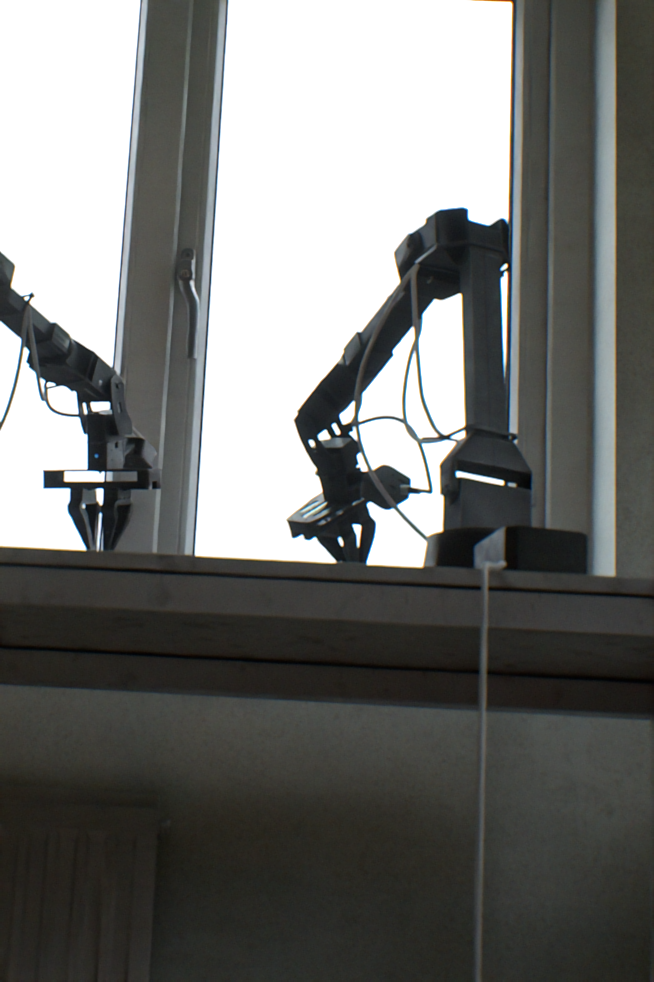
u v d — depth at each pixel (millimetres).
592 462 2834
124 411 2691
